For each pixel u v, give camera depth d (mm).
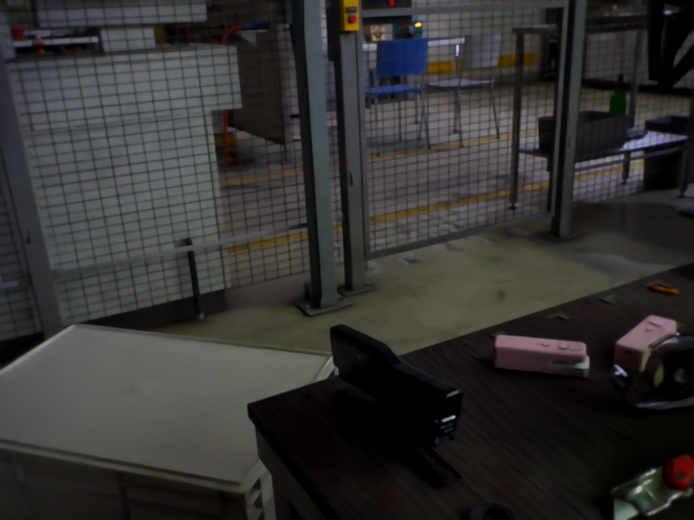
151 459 984
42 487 1032
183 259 2343
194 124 2221
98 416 1096
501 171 4329
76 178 2093
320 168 2272
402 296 2544
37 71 1955
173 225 2289
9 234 2047
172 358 1271
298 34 2122
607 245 2967
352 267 2555
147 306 2331
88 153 2088
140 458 988
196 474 939
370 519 536
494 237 3131
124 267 2250
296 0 2084
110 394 1159
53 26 1948
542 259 2842
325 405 692
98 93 2051
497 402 684
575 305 891
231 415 1083
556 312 873
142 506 980
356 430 649
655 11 661
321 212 2325
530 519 528
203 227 2249
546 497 551
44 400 1150
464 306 2437
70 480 1026
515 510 538
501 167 4433
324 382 735
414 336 2234
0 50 1791
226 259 2422
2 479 1055
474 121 6170
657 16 663
